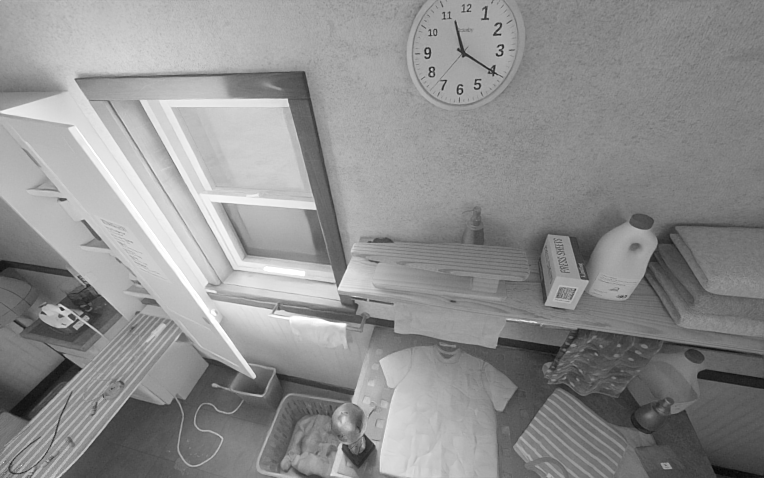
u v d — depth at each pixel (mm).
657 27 599
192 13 777
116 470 1886
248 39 786
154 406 2167
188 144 1234
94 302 1748
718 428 1412
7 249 1908
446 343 1394
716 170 735
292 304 1535
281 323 1717
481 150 834
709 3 563
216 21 776
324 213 1087
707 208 797
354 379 1976
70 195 999
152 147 1160
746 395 1224
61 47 923
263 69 827
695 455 1023
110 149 1150
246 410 2101
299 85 814
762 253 696
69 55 934
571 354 942
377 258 891
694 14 576
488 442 1085
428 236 1070
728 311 694
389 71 759
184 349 2141
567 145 776
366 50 741
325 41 749
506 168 850
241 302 1643
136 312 1694
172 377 2067
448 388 1233
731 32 581
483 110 768
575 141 765
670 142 720
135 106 1087
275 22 747
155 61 883
